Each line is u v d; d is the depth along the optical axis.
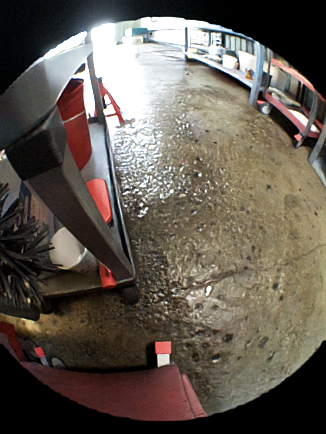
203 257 0.548
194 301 0.488
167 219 0.608
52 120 0.074
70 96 0.306
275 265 0.524
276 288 0.487
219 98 1.032
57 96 0.072
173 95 1.028
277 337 0.403
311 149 0.837
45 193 0.106
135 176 0.692
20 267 0.085
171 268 0.535
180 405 0.101
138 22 2.867
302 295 0.461
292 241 0.559
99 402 0.107
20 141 0.065
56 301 0.479
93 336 0.435
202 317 0.466
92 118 0.630
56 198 0.114
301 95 0.790
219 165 0.717
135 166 0.715
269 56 0.495
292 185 0.679
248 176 0.693
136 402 0.121
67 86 0.412
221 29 0.570
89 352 0.407
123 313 0.474
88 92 1.157
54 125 0.077
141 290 0.506
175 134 0.809
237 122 0.883
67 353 0.394
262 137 0.829
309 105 0.811
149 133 0.814
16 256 0.063
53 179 0.099
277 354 0.367
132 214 0.618
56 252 0.319
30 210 0.316
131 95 1.049
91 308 0.477
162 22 1.939
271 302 0.468
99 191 0.435
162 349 0.345
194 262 0.542
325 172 0.695
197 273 0.526
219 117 0.896
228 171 0.702
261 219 0.603
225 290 0.499
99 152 0.563
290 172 0.716
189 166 0.712
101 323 0.457
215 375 0.367
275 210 0.619
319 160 0.740
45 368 0.226
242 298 0.484
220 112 0.927
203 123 0.858
